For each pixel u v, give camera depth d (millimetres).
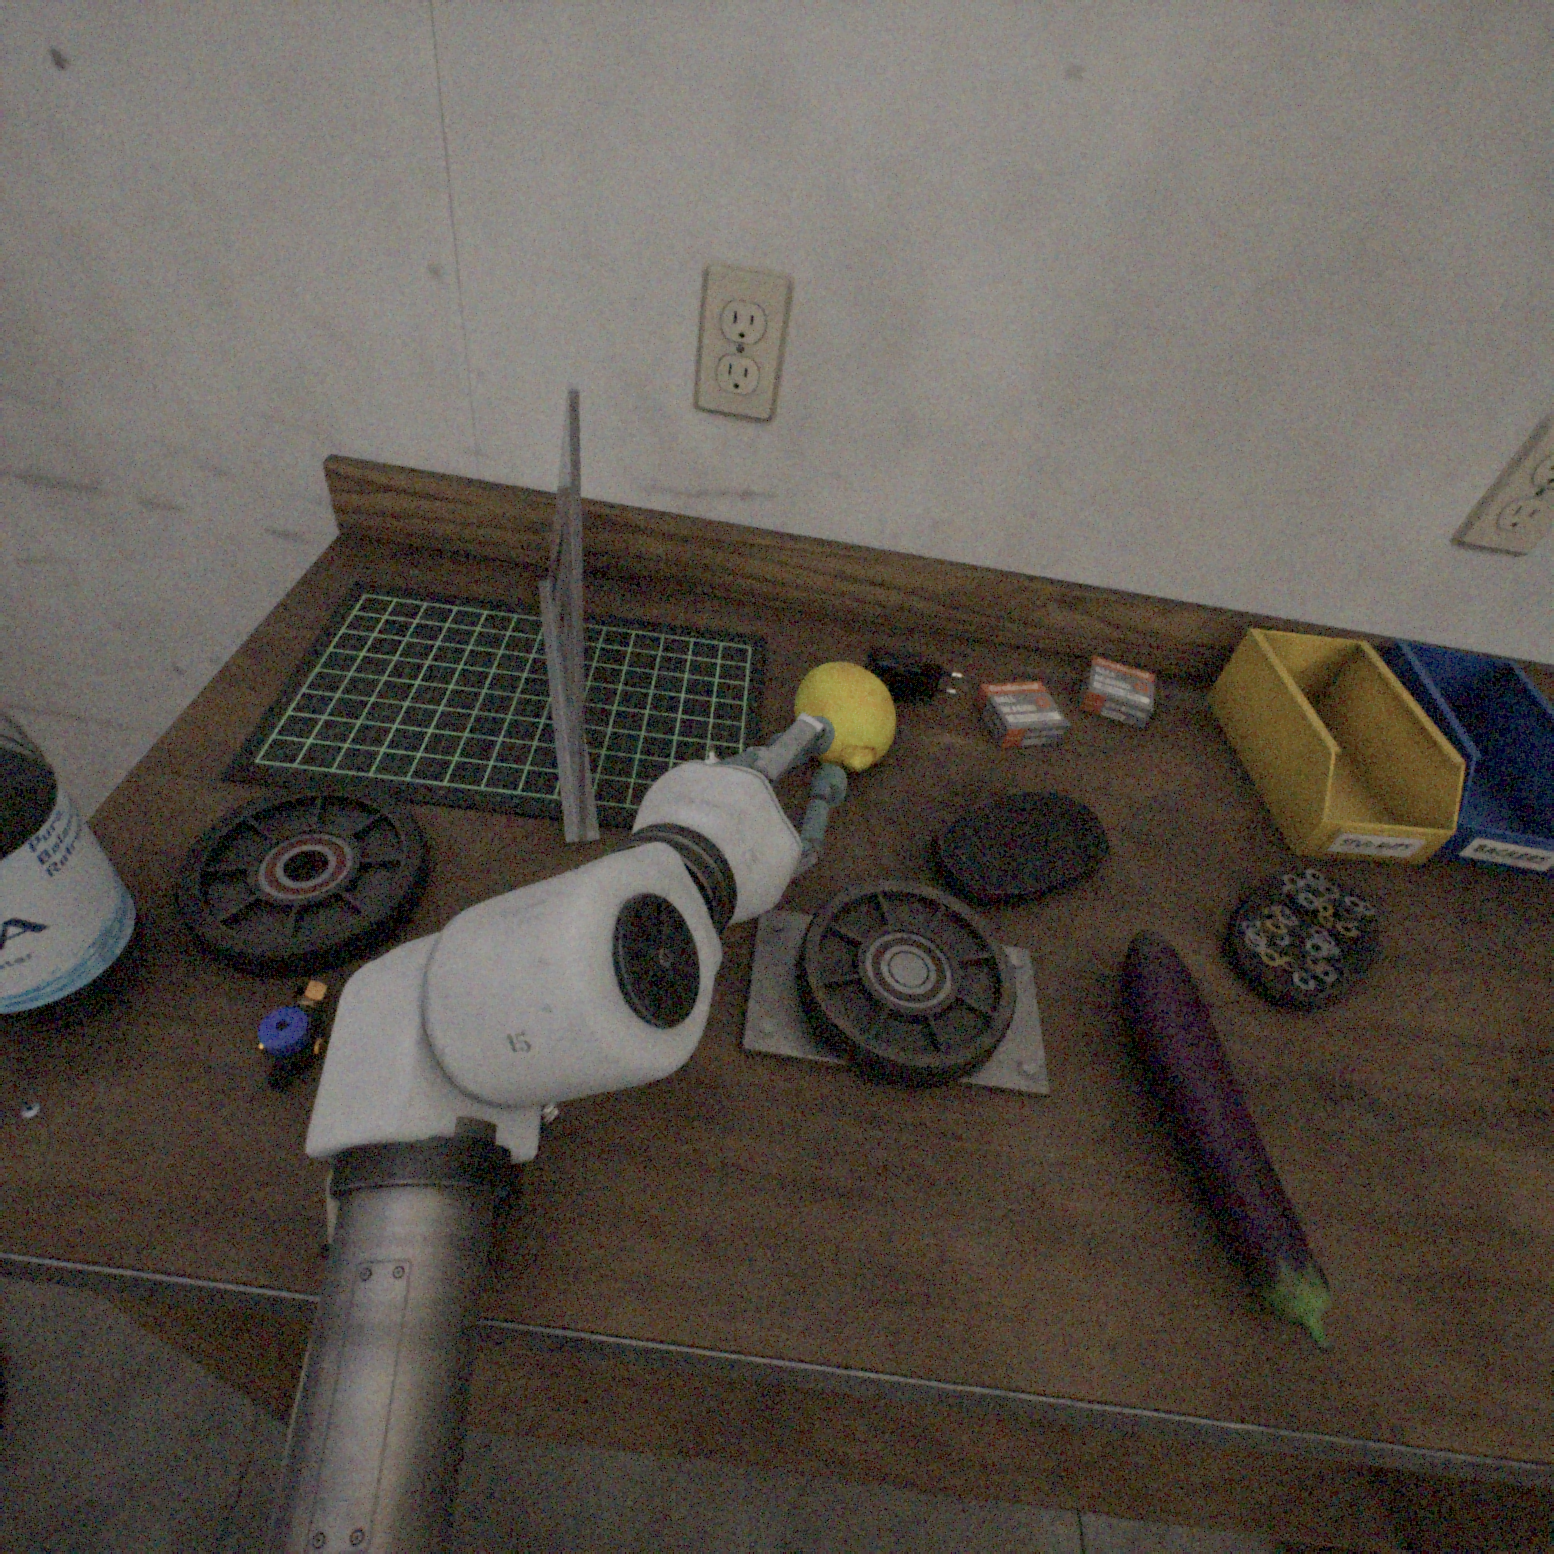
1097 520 762
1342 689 795
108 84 603
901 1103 497
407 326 698
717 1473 1075
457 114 597
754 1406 931
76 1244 395
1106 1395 410
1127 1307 438
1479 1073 567
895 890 554
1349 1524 931
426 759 625
